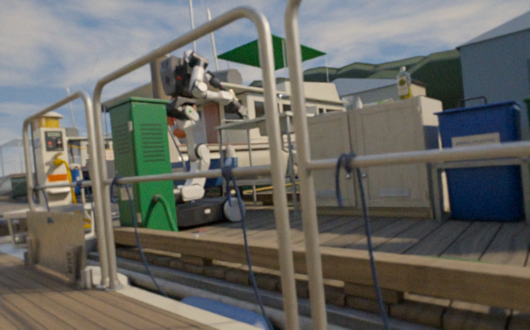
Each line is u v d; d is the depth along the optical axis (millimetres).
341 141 2583
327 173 2679
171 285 1661
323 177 2704
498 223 1939
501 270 889
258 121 3190
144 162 2260
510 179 1915
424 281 984
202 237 1688
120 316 1148
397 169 2324
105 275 1483
